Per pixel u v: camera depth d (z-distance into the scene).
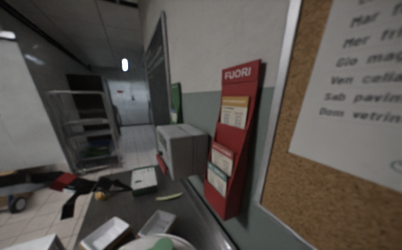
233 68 0.295
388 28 0.117
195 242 0.474
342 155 0.157
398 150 0.123
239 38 0.285
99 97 2.803
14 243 1.130
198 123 0.532
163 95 0.906
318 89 0.166
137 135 4.272
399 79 0.116
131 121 5.559
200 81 0.461
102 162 2.292
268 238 0.310
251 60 0.268
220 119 0.372
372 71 0.128
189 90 0.554
